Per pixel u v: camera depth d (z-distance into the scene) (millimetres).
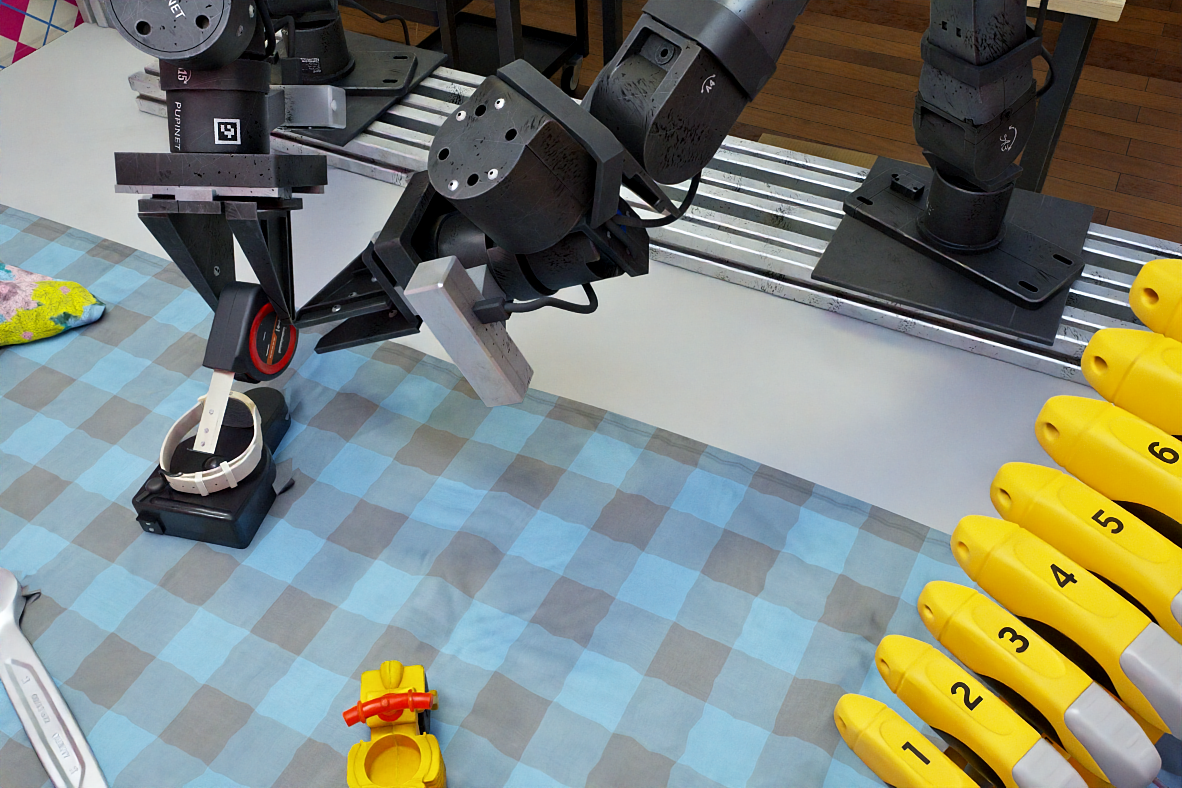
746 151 980
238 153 598
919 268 839
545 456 773
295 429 802
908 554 703
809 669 643
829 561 701
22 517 750
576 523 730
